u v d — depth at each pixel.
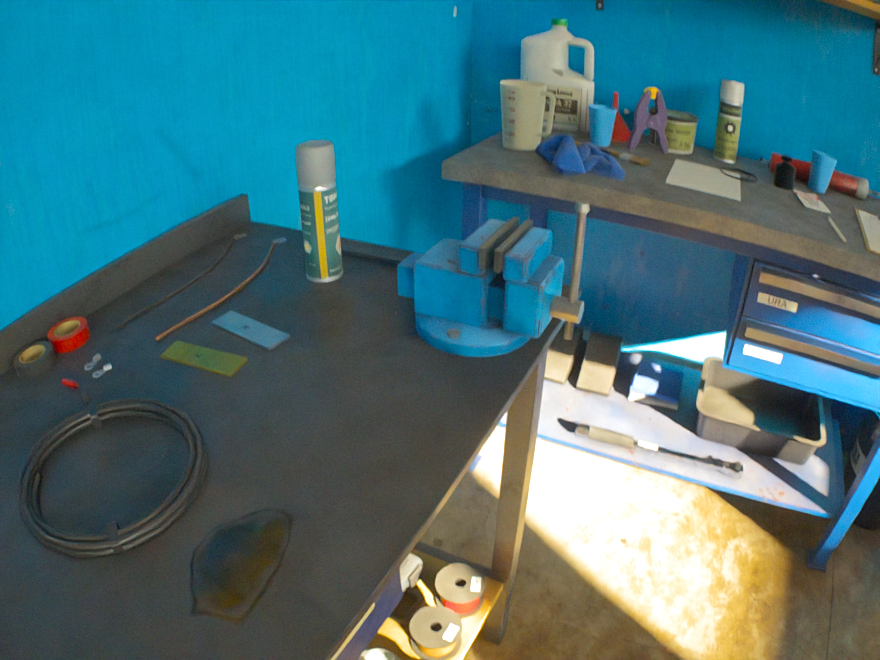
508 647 1.211
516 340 0.661
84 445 0.521
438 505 0.478
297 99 1.062
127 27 0.668
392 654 0.915
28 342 0.654
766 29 1.215
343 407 0.583
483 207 1.307
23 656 0.311
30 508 0.427
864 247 0.929
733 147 1.340
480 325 0.661
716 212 1.017
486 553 1.449
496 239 0.621
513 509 0.963
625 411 1.623
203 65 0.828
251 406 0.582
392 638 0.976
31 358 0.644
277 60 0.977
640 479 1.648
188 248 0.898
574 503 1.584
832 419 1.566
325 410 0.578
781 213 1.046
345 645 0.474
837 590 1.214
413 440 0.543
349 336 0.691
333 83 1.143
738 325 1.145
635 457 1.466
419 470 0.510
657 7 1.336
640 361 1.770
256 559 0.423
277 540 0.440
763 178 1.262
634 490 1.613
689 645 1.166
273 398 0.594
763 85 1.304
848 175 1.209
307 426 0.558
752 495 1.326
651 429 1.555
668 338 1.831
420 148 1.546
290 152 1.094
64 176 0.666
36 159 0.614
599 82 1.535
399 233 1.567
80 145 0.674
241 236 0.953
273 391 0.603
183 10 0.746
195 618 0.372
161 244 0.842
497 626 1.175
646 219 1.131
